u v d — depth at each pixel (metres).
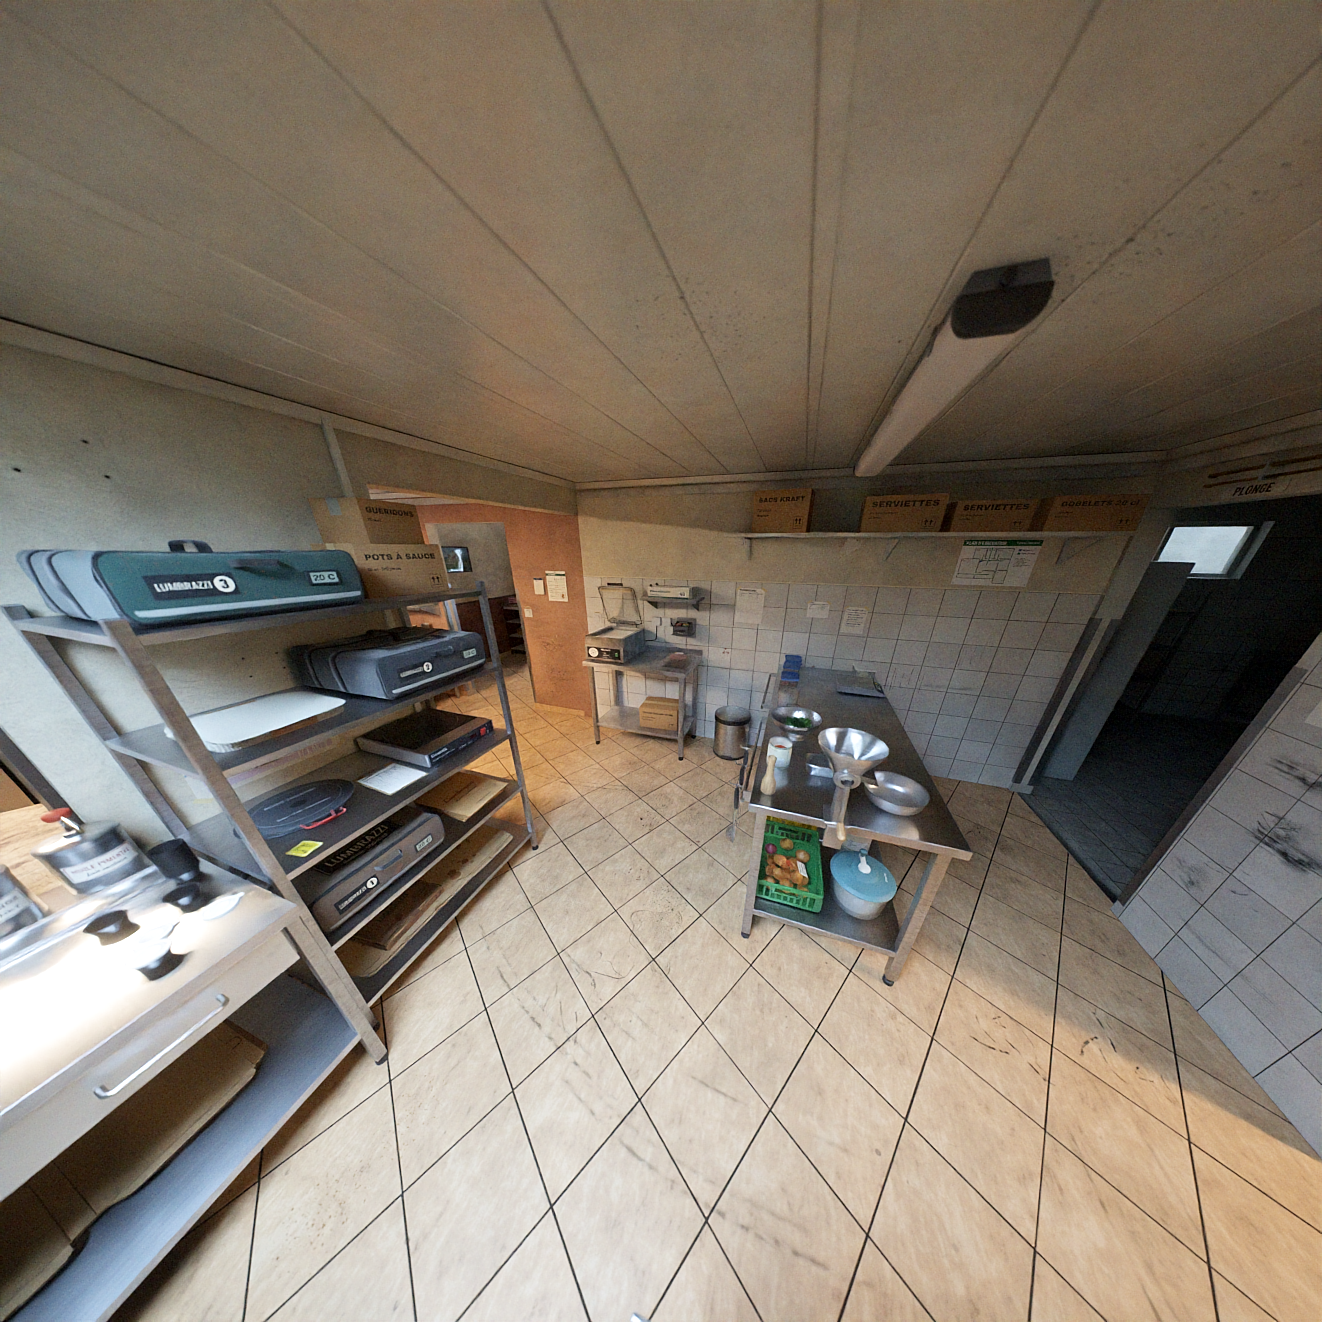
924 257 0.624
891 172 0.484
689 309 0.769
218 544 1.173
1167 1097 1.184
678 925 1.713
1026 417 1.379
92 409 0.940
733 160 0.470
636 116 0.422
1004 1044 1.308
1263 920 1.258
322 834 1.163
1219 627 3.538
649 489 2.682
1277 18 0.341
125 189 0.513
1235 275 0.662
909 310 0.763
